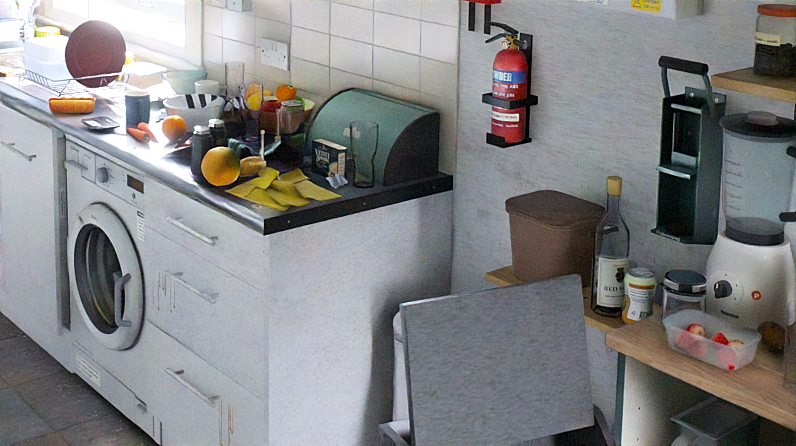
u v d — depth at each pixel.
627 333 2.229
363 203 3.006
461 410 1.795
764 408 1.969
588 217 2.642
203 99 3.712
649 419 2.311
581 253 2.663
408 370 1.772
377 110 3.235
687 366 2.095
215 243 3.015
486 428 1.808
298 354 2.951
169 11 4.451
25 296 4.164
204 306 3.139
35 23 5.375
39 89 4.199
